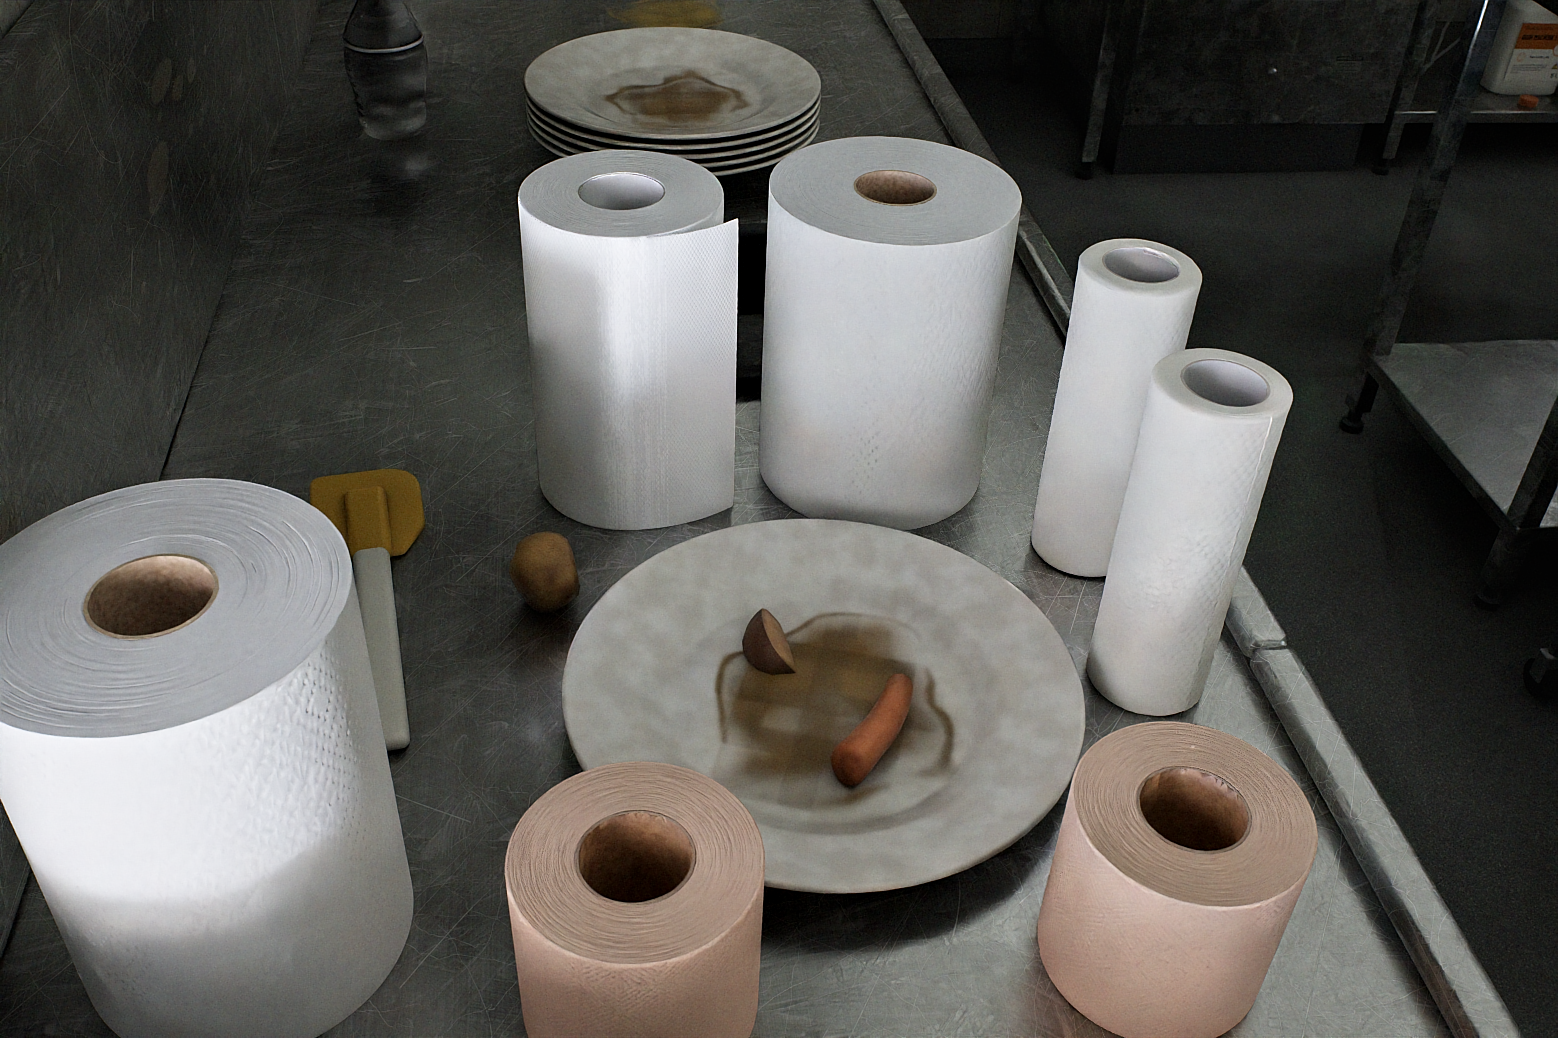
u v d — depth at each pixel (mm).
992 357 891
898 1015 648
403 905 659
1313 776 761
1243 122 3449
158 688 510
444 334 1098
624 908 568
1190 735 655
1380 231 3361
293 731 532
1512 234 3383
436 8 1680
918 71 1539
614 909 567
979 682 805
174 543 574
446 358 1071
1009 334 1130
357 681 570
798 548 876
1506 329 3014
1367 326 2997
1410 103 3505
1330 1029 649
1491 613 2277
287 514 591
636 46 1448
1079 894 620
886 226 819
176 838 526
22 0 784
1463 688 2137
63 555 565
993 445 1008
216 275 1116
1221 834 645
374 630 819
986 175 880
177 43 1029
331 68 1520
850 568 868
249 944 573
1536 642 2225
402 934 661
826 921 687
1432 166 2346
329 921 596
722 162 1279
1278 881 590
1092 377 816
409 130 1398
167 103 997
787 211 829
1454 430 2384
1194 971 604
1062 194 3444
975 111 3833
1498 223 3427
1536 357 2588
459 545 899
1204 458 696
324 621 541
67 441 772
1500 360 2574
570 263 807
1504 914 1808
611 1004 562
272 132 1353
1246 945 598
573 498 912
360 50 1315
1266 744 790
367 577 855
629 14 1685
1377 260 3241
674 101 1363
